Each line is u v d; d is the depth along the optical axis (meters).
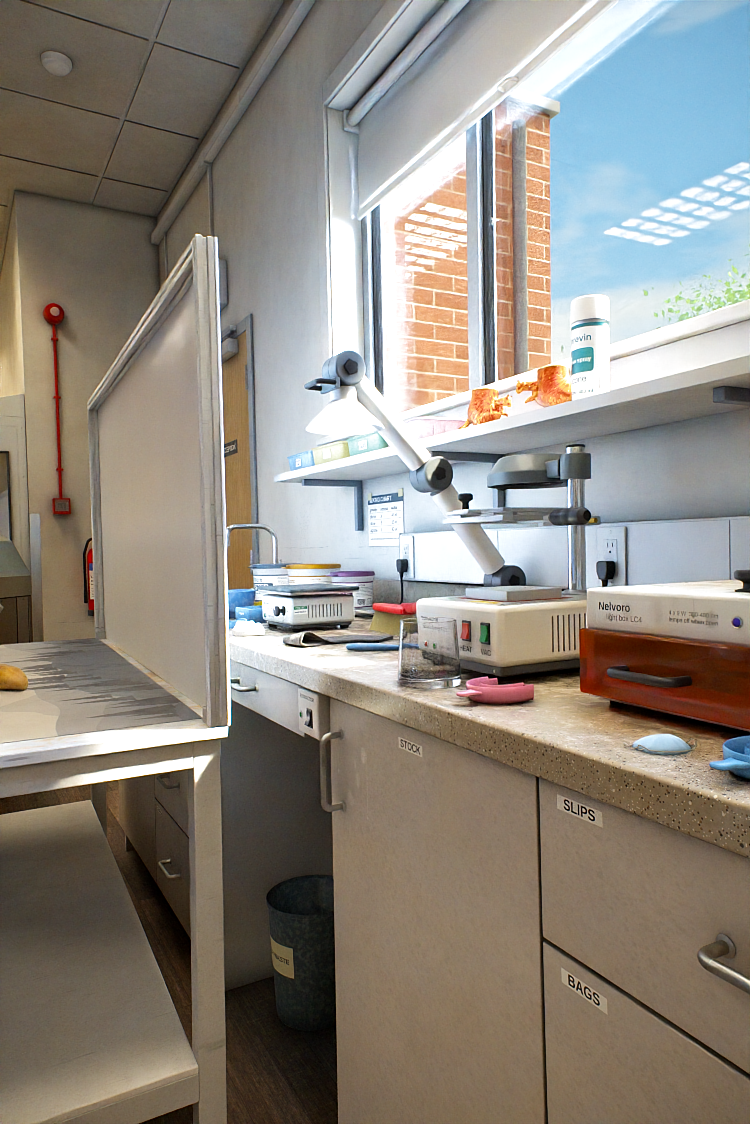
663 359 1.390
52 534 4.368
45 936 1.780
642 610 0.834
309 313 2.757
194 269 1.312
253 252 3.231
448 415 1.988
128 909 1.895
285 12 2.851
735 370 1.006
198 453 1.453
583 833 0.732
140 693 1.646
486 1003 0.878
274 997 1.925
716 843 0.582
